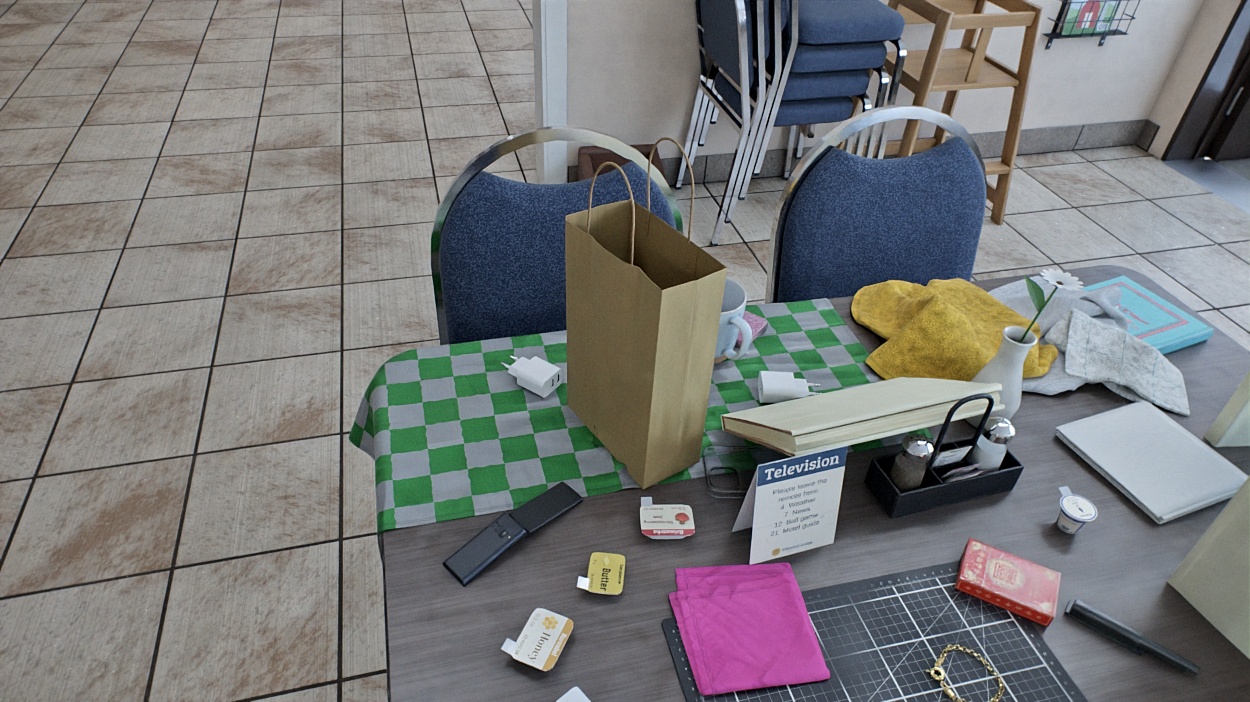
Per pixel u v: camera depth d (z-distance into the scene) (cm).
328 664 155.1
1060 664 78.0
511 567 84.1
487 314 135.7
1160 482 95.5
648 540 87.5
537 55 275.3
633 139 295.6
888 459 93.6
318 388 214.8
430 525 87.9
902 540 89.0
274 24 434.0
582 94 280.2
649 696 74.0
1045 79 324.9
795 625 79.2
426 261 263.9
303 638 159.1
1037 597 81.6
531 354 111.0
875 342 116.4
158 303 240.9
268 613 163.0
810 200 139.8
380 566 172.6
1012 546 89.0
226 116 342.8
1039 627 81.3
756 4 229.9
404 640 77.3
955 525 90.9
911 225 147.4
